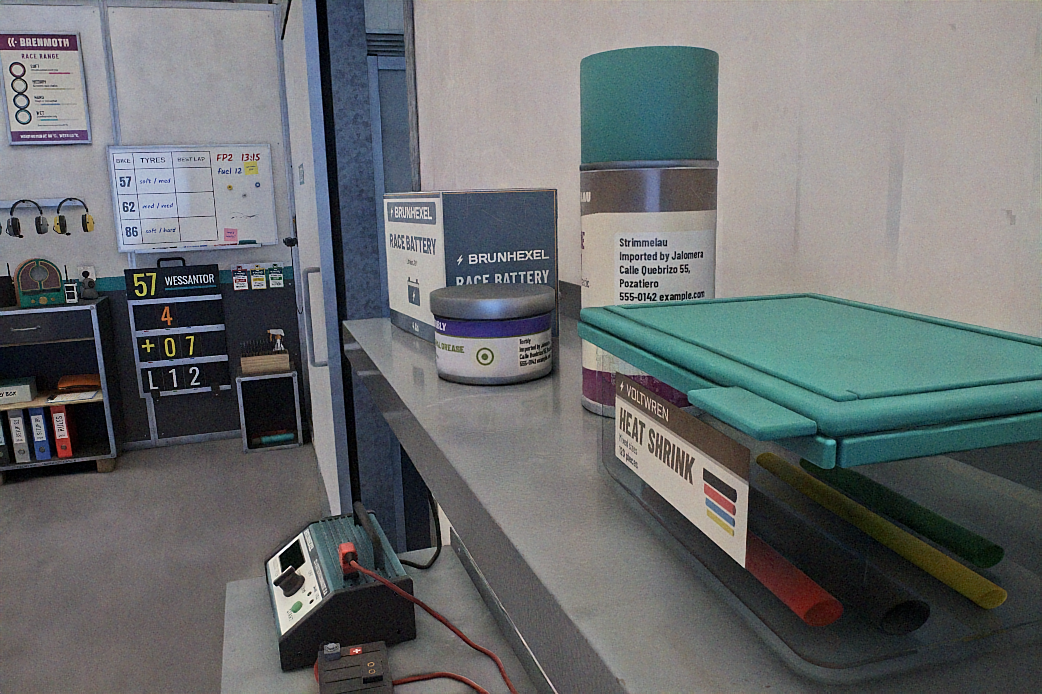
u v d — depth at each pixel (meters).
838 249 0.352
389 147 2.409
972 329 0.213
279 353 4.621
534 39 0.683
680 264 0.341
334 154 2.274
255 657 0.913
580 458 0.309
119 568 3.065
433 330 0.549
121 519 3.546
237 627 0.979
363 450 2.420
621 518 0.251
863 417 0.142
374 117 2.362
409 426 0.393
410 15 1.136
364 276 2.320
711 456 0.192
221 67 4.332
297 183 3.025
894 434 0.144
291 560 1.025
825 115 0.351
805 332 0.219
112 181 4.237
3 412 4.036
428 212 0.530
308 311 2.344
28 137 4.069
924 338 0.206
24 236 4.160
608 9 0.543
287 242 3.942
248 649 0.930
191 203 4.397
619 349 0.240
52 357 4.302
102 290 4.342
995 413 0.150
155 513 3.609
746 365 0.181
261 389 4.724
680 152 0.331
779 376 0.167
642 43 0.506
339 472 2.401
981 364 0.175
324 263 2.268
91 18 4.072
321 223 2.243
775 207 0.393
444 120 1.016
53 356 4.302
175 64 4.251
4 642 2.542
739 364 0.182
